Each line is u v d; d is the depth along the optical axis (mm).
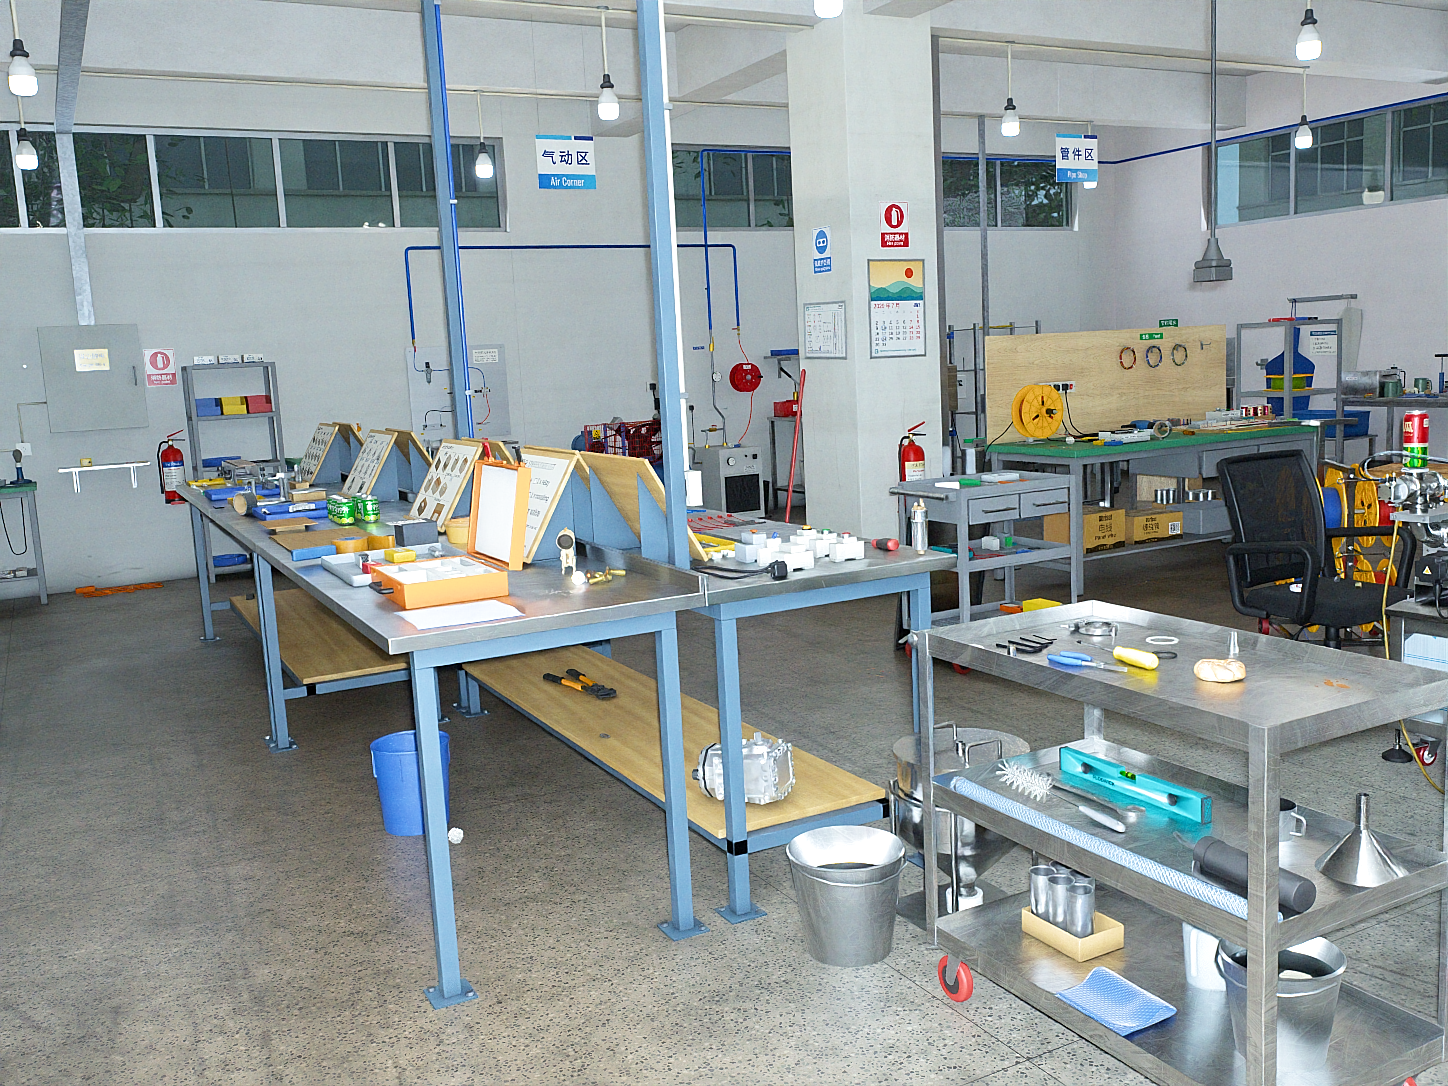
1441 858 2203
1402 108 10298
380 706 5440
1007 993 2797
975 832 3015
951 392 7874
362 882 3583
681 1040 2674
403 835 3919
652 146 3105
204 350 9114
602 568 3469
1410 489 3751
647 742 3998
